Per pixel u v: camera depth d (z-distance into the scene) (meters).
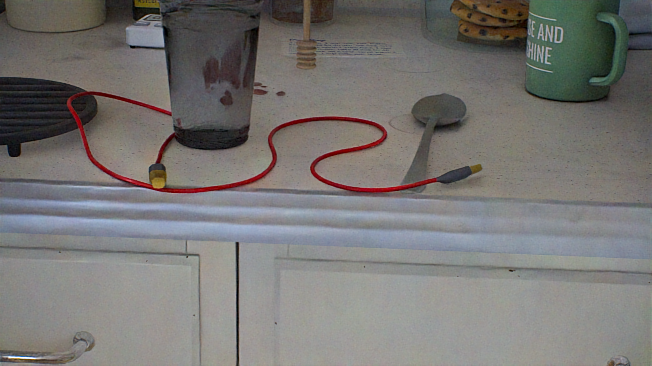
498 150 1.037
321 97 1.171
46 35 1.373
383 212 0.931
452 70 1.272
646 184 0.968
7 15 1.405
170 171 0.972
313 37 1.391
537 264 0.975
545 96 1.176
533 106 1.158
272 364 1.016
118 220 0.944
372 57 1.313
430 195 0.933
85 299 0.993
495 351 0.988
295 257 0.984
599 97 1.177
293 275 0.976
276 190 0.936
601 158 1.023
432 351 0.991
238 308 1.020
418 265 0.976
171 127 1.076
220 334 1.010
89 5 1.393
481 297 0.974
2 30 1.390
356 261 0.981
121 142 1.035
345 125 1.092
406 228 0.934
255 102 1.151
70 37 1.367
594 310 0.972
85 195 0.939
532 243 0.932
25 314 1.000
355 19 1.478
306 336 0.993
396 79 1.235
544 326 0.979
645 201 0.933
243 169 0.980
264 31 1.412
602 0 1.140
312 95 1.176
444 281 0.971
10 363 1.015
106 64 1.265
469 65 1.292
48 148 1.017
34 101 1.082
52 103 1.084
